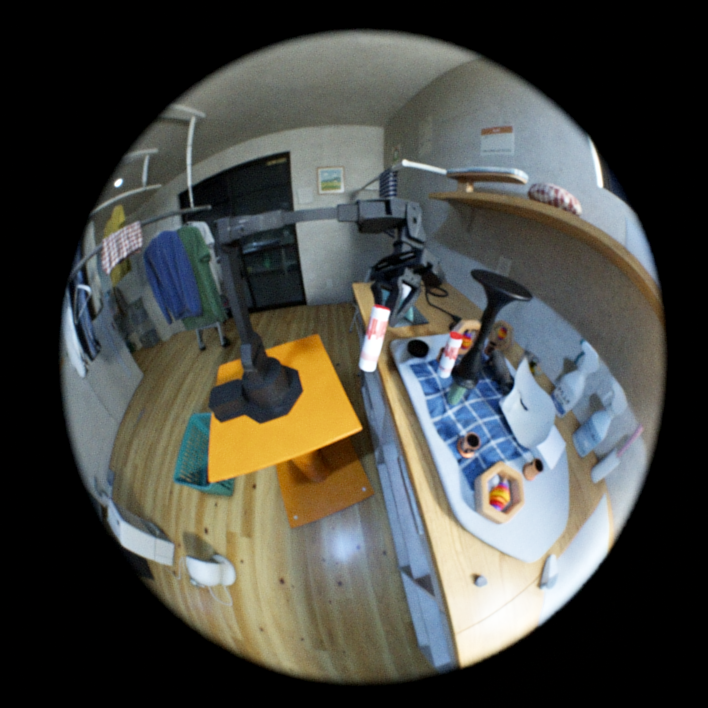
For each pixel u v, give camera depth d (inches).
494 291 7.08
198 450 36.07
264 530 28.68
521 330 21.91
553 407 10.56
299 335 81.78
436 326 25.24
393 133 43.73
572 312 12.81
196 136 16.96
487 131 13.14
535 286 17.96
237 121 22.65
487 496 7.88
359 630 12.77
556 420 12.90
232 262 10.92
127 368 46.04
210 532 24.29
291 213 9.65
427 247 45.75
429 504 9.90
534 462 8.99
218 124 18.37
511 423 11.69
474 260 29.54
